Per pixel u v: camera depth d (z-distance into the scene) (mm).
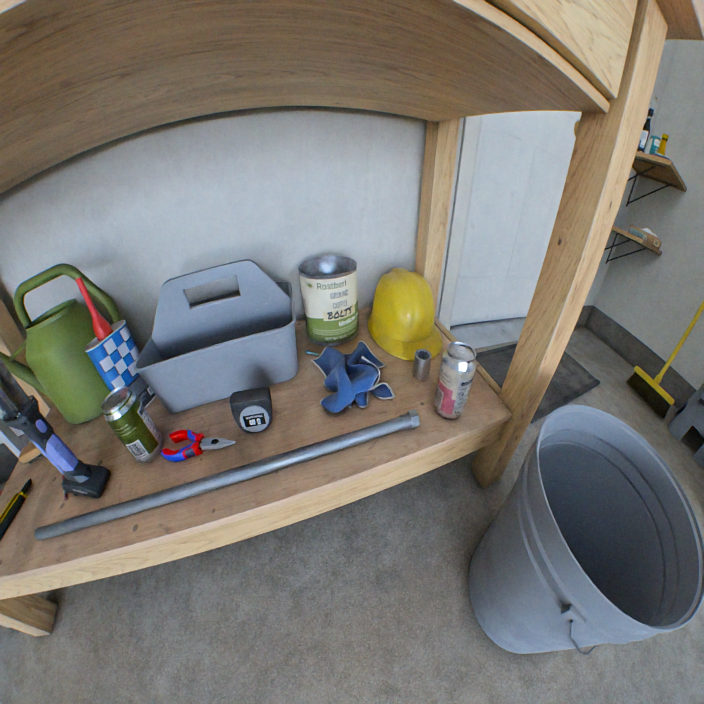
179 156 378
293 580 490
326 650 411
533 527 270
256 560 505
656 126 733
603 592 359
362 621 453
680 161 697
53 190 248
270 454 403
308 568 511
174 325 430
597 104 183
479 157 790
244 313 495
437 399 474
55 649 246
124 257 423
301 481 376
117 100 148
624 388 1094
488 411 511
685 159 671
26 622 208
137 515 294
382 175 610
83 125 153
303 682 368
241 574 479
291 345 484
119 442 374
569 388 1010
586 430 378
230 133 405
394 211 686
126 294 469
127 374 386
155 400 459
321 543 551
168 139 346
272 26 131
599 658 387
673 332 997
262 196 521
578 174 260
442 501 645
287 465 379
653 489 303
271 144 459
